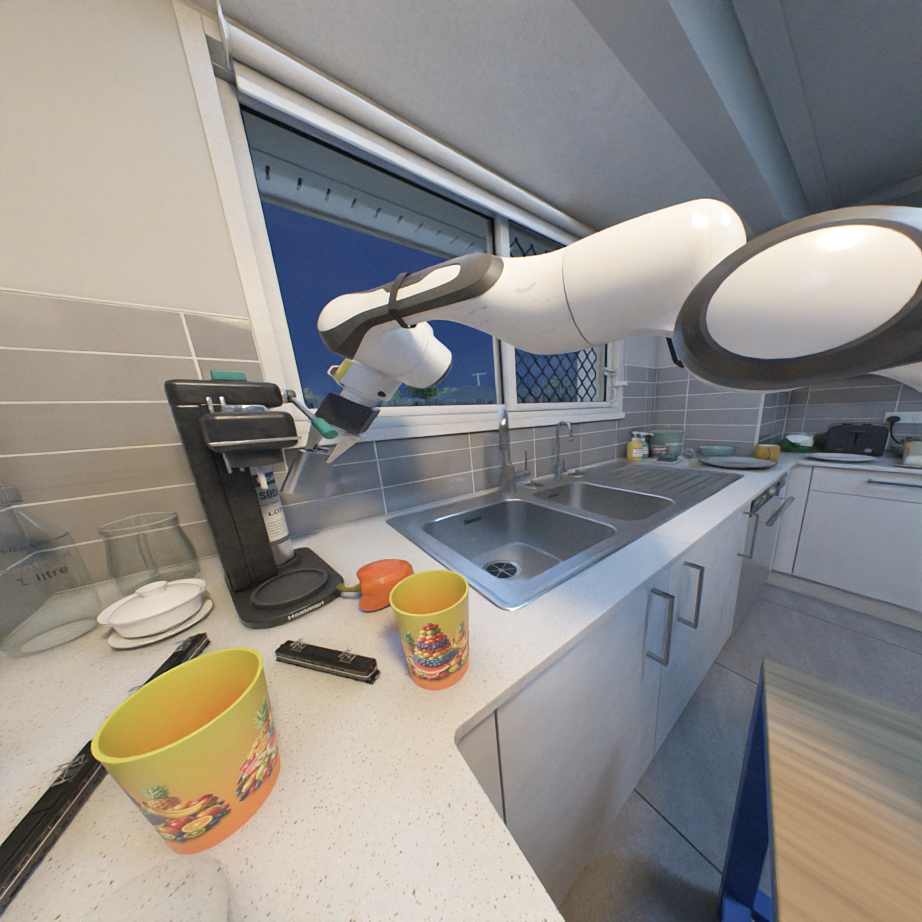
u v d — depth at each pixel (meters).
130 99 0.482
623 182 0.952
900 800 0.276
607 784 0.560
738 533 0.917
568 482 1.115
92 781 0.223
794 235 0.131
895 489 1.149
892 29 0.756
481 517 0.869
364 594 0.415
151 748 0.206
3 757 0.255
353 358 0.379
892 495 1.158
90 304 0.483
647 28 0.566
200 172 0.539
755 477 1.078
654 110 0.724
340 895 0.174
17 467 0.464
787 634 1.215
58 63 0.439
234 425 0.354
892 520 1.170
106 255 0.490
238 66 0.538
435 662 0.288
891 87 0.899
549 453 1.235
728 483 1.005
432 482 0.918
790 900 0.224
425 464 0.894
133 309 0.510
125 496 0.537
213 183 0.551
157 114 0.500
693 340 0.164
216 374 0.427
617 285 0.219
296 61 0.583
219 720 0.184
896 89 0.905
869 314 0.122
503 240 0.991
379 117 0.654
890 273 0.116
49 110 0.440
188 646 0.347
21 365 0.453
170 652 0.365
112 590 0.510
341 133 0.639
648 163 0.882
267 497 0.505
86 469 0.505
